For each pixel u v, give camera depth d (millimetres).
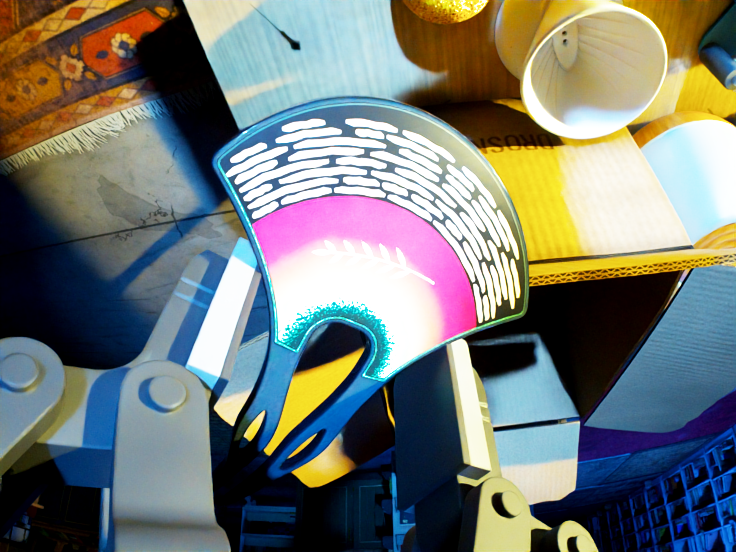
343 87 404
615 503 8043
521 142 363
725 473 4260
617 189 323
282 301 89
